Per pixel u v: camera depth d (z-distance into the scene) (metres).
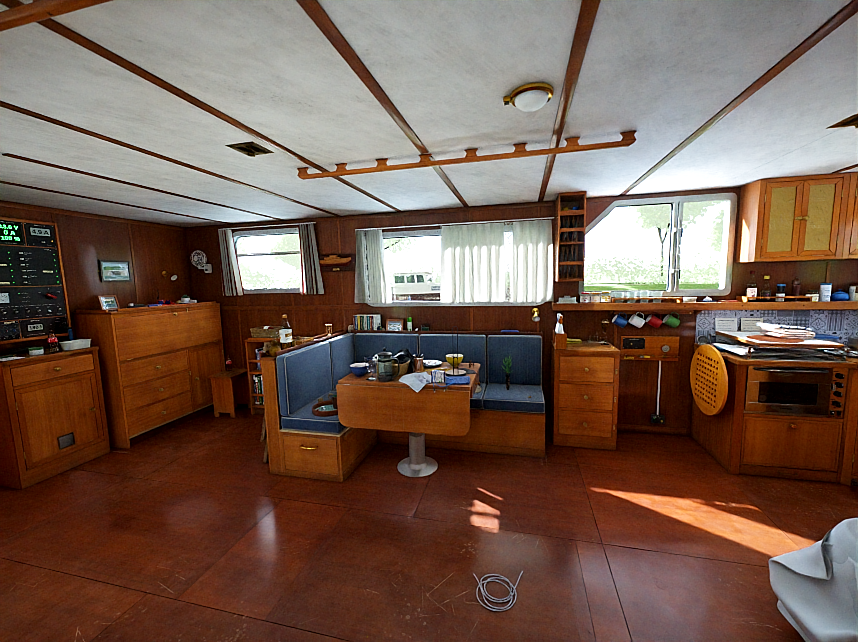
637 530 1.950
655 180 2.518
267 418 2.574
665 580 1.629
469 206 3.273
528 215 3.166
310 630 1.436
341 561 1.785
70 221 3.026
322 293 3.703
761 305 2.698
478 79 1.180
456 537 1.931
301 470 2.556
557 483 2.410
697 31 0.971
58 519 2.163
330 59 1.054
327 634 1.418
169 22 0.890
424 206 3.223
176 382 3.509
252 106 1.323
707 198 2.813
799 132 1.703
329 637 1.406
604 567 1.709
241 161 1.916
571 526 1.994
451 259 3.352
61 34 0.914
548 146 1.806
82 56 1.013
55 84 1.148
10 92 1.189
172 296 3.915
